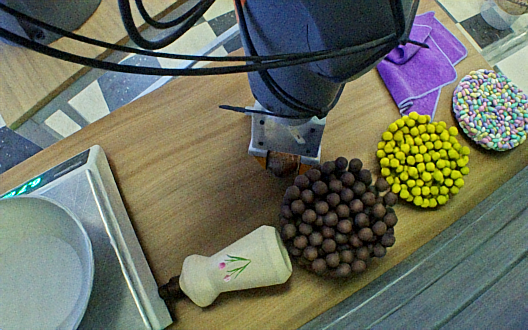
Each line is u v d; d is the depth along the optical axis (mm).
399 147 469
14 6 443
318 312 427
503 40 1333
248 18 248
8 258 348
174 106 511
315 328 344
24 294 337
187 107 511
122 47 166
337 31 196
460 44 555
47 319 331
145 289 369
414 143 458
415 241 454
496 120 477
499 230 281
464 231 357
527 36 950
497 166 489
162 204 466
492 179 482
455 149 461
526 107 480
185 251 448
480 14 1601
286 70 277
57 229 343
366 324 265
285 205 390
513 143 466
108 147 491
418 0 218
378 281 383
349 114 510
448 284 236
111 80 1446
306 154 417
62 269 347
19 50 504
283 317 424
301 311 427
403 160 455
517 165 490
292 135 395
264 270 359
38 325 328
